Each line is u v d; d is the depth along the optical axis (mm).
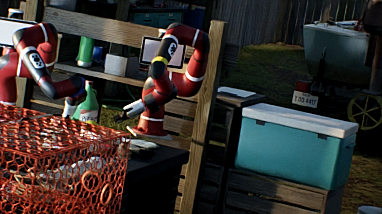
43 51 5814
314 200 6368
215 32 6407
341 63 10845
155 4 12095
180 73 6272
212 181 6593
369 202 7908
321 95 12800
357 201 7876
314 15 19239
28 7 6850
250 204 6516
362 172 8987
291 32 19418
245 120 6532
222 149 6552
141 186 6128
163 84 5678
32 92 6996
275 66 15874
